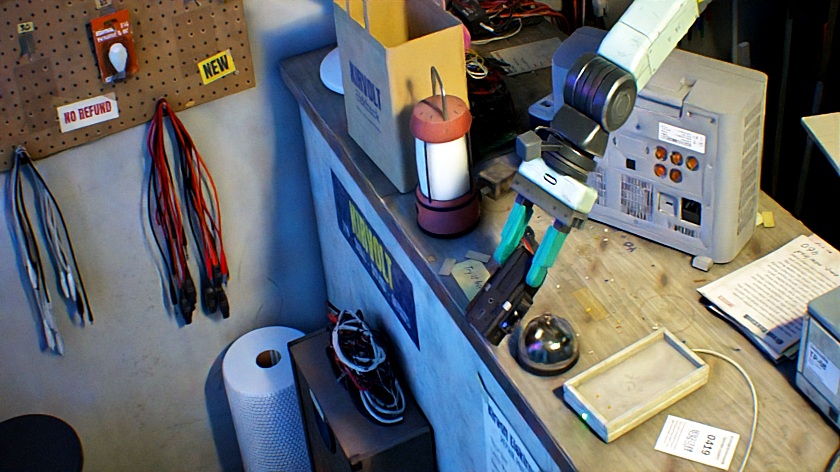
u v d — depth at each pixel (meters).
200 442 2.575
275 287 2.477
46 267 2.209
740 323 1.434
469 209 1.669
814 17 2.649
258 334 2.451
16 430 2.190
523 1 2.264
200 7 2.094
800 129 2.806
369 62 1.755
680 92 1.489
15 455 2.133
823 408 1.292
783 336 1.396
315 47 2.262
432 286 1.633
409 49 1.683
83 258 2.238
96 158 2.157
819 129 1.765
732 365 1.396
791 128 2.902
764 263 1.521
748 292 1.475
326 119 2.015
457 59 1.732
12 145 2.043
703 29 2.618
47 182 2.131
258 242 2.407
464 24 2.245
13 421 2.211
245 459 2.440
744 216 1.550
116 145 2.164
